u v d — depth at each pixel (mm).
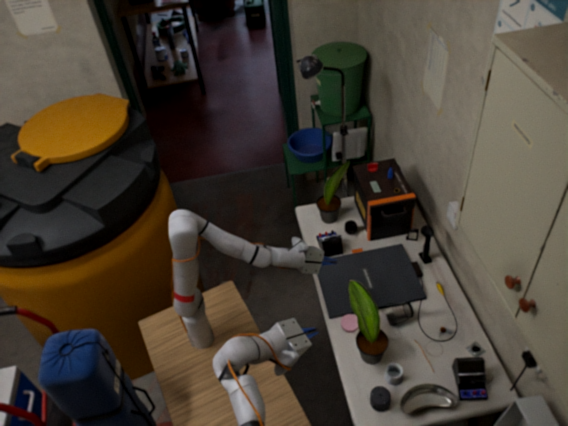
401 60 2439
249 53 5391
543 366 1105
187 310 1889
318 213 2560
